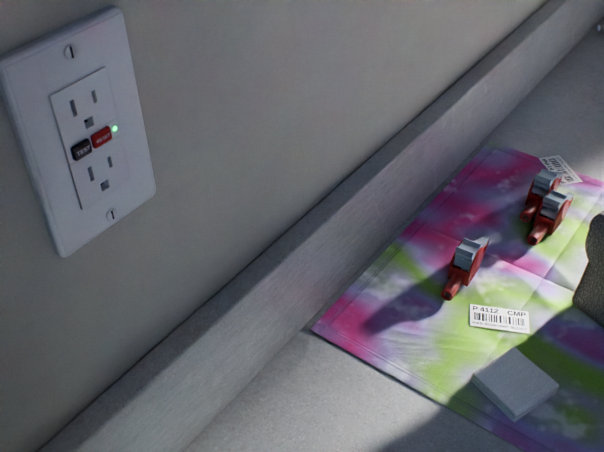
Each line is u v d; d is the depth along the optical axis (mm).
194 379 501
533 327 617
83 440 427
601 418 548
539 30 833
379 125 631
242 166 481
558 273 665
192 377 498
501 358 579
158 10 362
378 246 689
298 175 548
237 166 476
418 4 598
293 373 584
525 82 872
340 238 609
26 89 311
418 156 680
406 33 601
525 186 763
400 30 590
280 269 541
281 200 543
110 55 341
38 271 367
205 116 427
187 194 444
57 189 348
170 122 404
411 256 684
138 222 416
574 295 628
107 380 454
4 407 387
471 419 549
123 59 349
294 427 546
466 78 740
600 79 931
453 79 731
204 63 407
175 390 486
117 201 386
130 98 363
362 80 571
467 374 580
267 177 513
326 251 596
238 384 561
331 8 492
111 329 436
